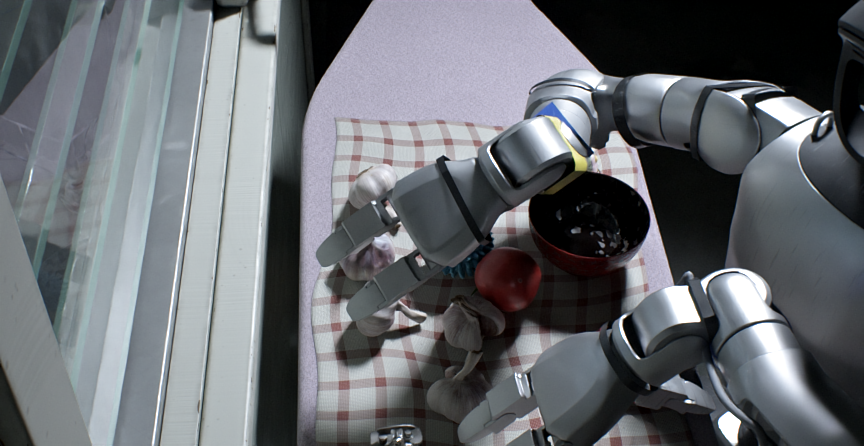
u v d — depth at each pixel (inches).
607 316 46.12
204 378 33.81
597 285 47.21
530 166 39.08
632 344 37.25
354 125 54.20
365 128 54.03
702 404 38.42
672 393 37.59
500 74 56.62
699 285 35.61
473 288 47.24
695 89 41.91
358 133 53.80
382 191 48.86
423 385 43.99
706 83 42.04
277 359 57.37
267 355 52.45
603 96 45.18
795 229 37.84
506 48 58.01
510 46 58.11
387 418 43.00
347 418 43.03
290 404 64.59
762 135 39.82
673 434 42.30
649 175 101.35
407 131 53.83
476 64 57.18
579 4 118.63
